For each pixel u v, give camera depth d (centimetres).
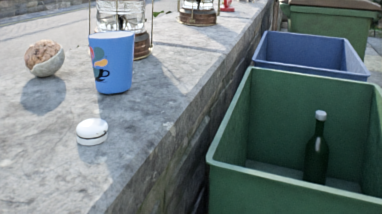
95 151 42.1
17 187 34.7
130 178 38.3
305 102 101.5
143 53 82.6
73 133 46.1
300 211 51.0
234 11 167.2
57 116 50.8
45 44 65.7
